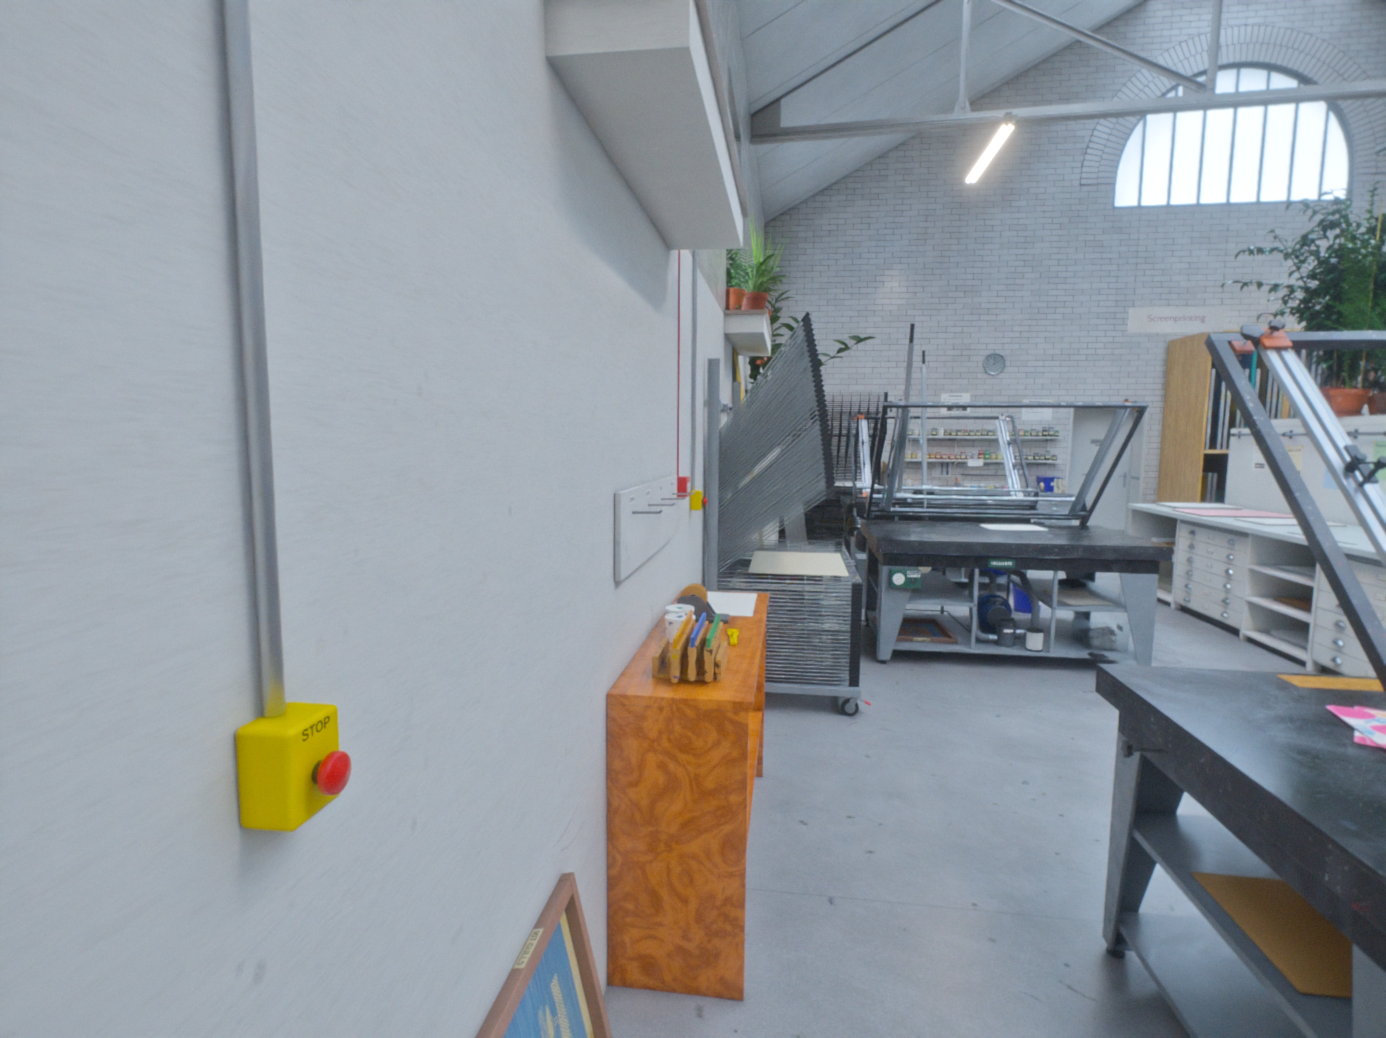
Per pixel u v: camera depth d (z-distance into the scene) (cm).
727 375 554.5
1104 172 1058.4
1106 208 1063.7
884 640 513.1
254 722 67.3
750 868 269.6
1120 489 1129.6
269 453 66.5
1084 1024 198.8
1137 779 209.8
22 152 46.9
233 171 63.4
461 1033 115.1
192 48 59.9
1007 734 393.9
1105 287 1074.8
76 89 50.4
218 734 64.3
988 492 1064.2
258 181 67.5
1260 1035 179.2
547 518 150.3
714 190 219.2
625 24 139.7
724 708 197.8
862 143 1007.9
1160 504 747.8
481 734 120.1
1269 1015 185.4
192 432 60.8
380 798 90.4
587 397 177.5
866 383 1136.9
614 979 210.9
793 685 421.0
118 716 54.6
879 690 461.1
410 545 96.2
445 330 104.4
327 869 80.2
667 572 300.8
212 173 62.2
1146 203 1064.2
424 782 101.4
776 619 421.2
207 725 63.1
